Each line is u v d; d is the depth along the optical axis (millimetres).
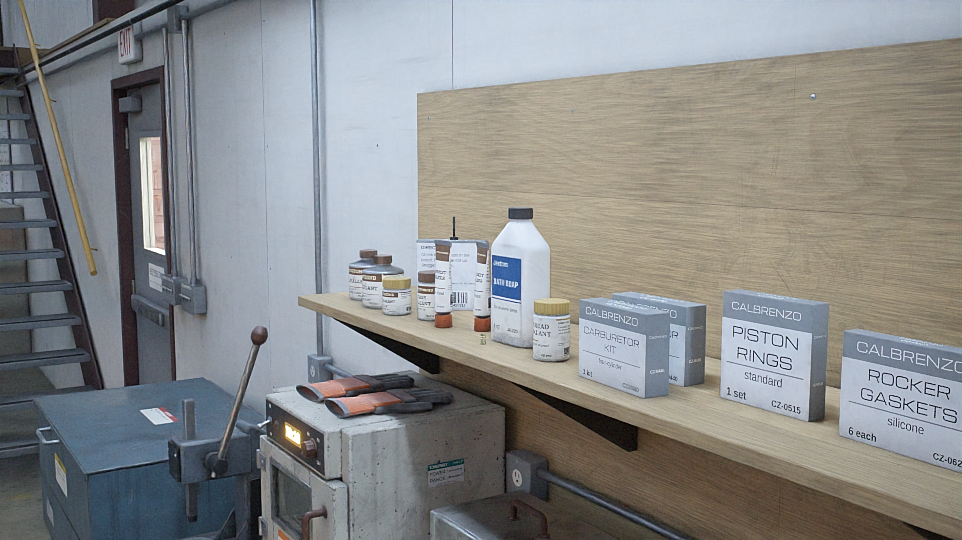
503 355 1525
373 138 2512
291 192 3021
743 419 1163
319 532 1832
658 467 1633
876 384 1049
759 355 1207
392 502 1827
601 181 1712
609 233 1702
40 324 5951
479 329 1721
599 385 1331
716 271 1492
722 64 1455
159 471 2697
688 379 1324
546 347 1474
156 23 4239
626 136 1648
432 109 2202
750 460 1054
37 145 7143
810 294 1345
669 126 1559
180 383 3573
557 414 1868
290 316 3096
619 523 1730
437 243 1767
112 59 5013
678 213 1554
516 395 1985
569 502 1853
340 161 2695
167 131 4070
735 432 1109
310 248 2919
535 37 1887
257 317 3362
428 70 2247
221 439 2387
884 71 1226
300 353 3043
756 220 1419
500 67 1996
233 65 3408
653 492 1648
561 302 1476
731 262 1465
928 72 1176
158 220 5206
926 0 1195
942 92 1163
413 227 2358
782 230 1379
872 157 1249
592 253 1746
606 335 1323
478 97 2035
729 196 1460
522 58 1928
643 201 1623
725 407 1217
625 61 1670
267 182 3195
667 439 1610
